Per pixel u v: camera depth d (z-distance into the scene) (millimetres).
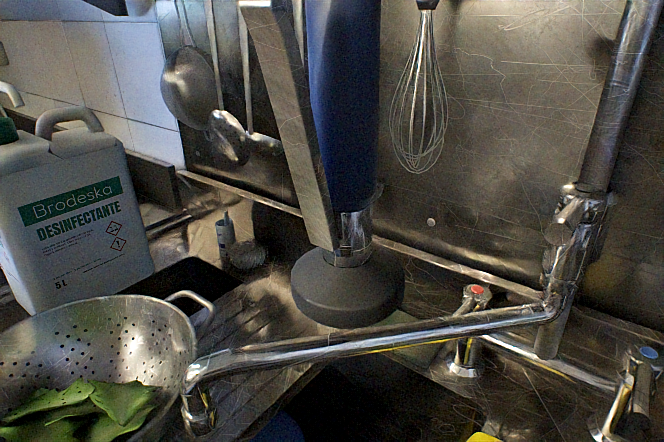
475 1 420
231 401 470
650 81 359
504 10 407
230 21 640
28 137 548
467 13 428
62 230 567
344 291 217
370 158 197
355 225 212
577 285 336
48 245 558
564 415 449
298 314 599
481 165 479
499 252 506
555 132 419
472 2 422
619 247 422
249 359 297
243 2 143
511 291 483
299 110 162
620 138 324
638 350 379
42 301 573
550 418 447
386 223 598
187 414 306
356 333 319
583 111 397
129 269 662
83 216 584
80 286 608
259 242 722
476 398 471
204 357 298
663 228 393
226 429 439
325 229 201
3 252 554
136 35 811
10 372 432
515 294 481
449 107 477
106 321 484
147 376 464
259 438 688
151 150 942
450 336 333
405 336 323
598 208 302
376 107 190
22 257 540
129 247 652
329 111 183
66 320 468
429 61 471
